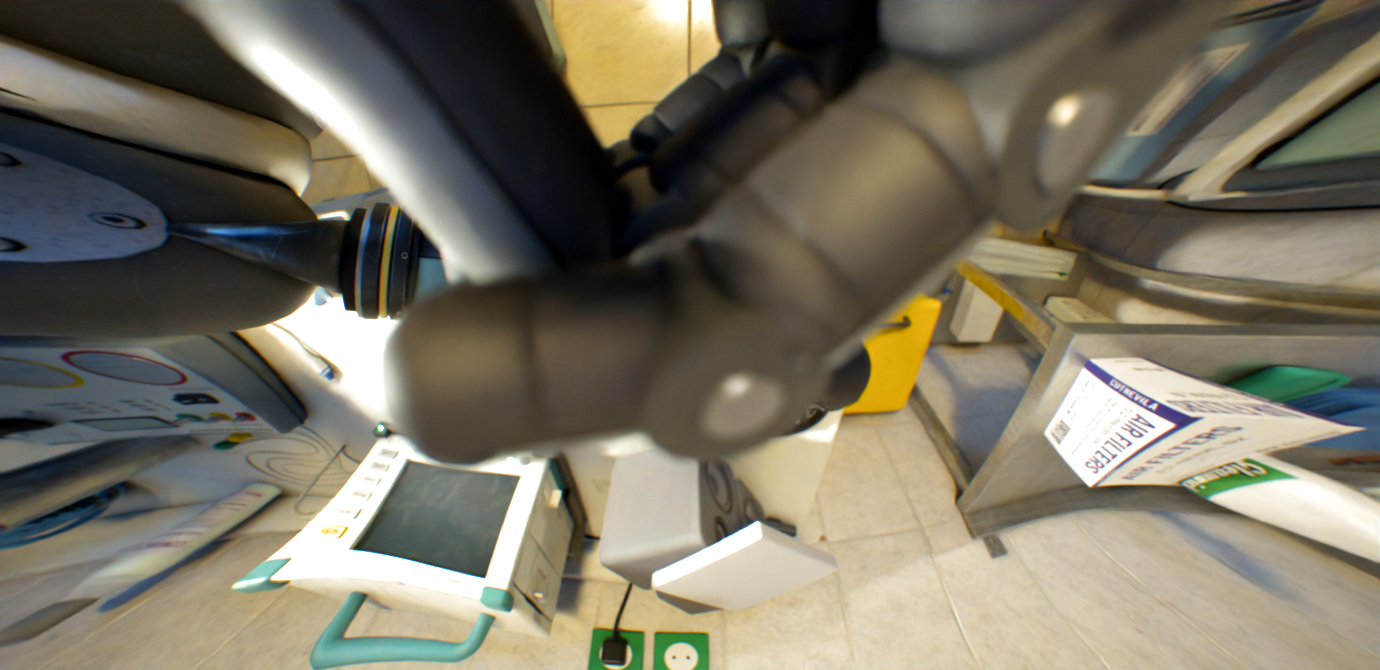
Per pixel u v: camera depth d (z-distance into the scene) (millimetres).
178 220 86
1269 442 344
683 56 941
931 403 948
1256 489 437
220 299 94
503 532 343
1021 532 576
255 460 518
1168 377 381
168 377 342
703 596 355
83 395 353
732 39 52
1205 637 451
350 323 362
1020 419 508
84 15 85
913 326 724
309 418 457
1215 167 567
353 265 121
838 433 868
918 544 600
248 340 370
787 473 506
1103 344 408
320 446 497
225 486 561
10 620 492
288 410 413
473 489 392
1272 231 733
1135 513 590
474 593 278
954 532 609
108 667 434
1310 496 417
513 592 300
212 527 507
